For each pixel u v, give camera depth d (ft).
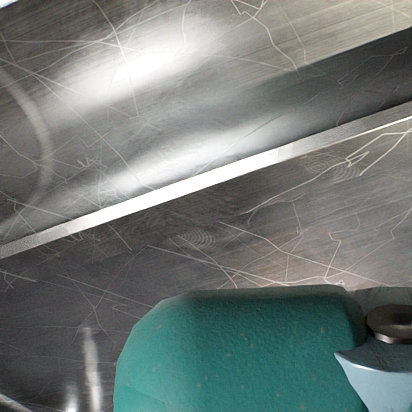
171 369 0.279
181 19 0.636
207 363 0.278
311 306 0.294
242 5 0.625
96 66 0.674
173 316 0.293
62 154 0.759
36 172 0.779
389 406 0.275
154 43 0.655
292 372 0.278
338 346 0.283
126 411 0.286
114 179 0.787
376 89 0.693
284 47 0.658
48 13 0.630
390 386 0.272
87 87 0.693
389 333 0.287
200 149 0.754
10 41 0.652
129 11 0.630
